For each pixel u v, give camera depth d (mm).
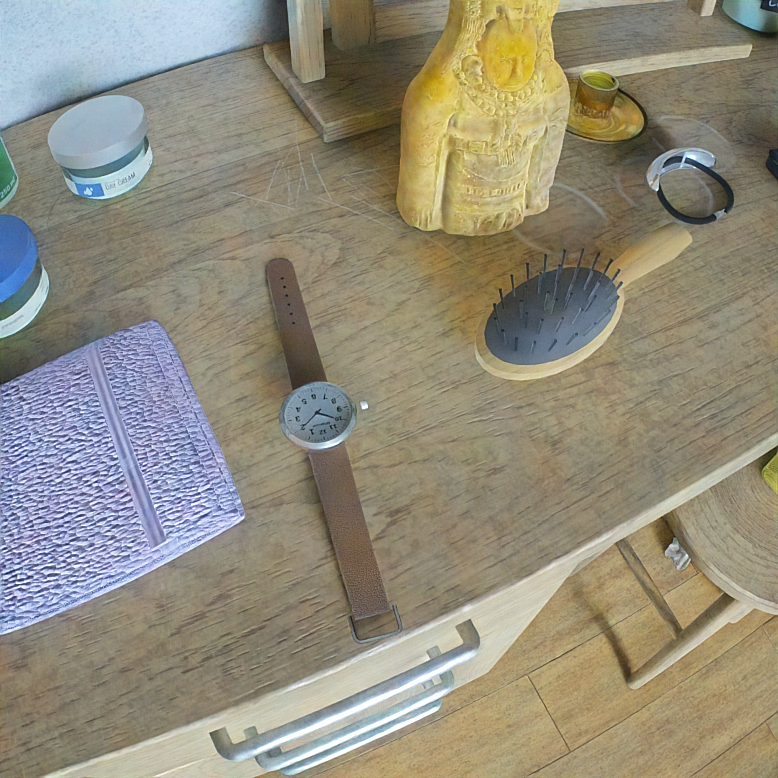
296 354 382
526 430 364
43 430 343
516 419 367
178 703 286
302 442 347
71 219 447
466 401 373
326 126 474
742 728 938
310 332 391
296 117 505
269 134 494
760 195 476
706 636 777
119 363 366
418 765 926
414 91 365
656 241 423
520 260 428
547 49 348
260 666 297
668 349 394
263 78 536
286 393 374
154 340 378
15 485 327
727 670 991
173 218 445
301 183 463
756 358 392
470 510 339
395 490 345
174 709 284
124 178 439
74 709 281
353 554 324
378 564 324
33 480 329
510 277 420
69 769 266
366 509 339
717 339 399
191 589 315
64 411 349
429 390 376
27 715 277
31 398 355
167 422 344
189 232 438
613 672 998
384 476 349
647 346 395
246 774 795
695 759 917
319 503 340
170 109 514
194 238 435
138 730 278
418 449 357
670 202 464
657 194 463
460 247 433
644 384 380
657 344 396
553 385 379
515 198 422
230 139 491
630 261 415
